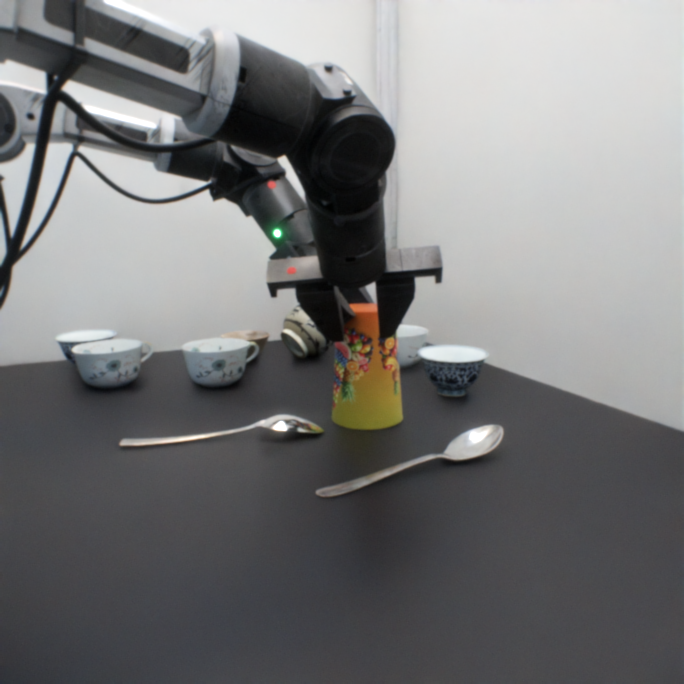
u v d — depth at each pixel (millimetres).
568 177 674
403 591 324
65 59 255
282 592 325
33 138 528
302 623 299
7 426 612
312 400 688
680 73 533
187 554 364
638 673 262
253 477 476
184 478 476
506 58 755
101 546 375
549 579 333
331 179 353
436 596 319
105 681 262
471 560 353
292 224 589
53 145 862
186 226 961
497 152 790
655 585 326
